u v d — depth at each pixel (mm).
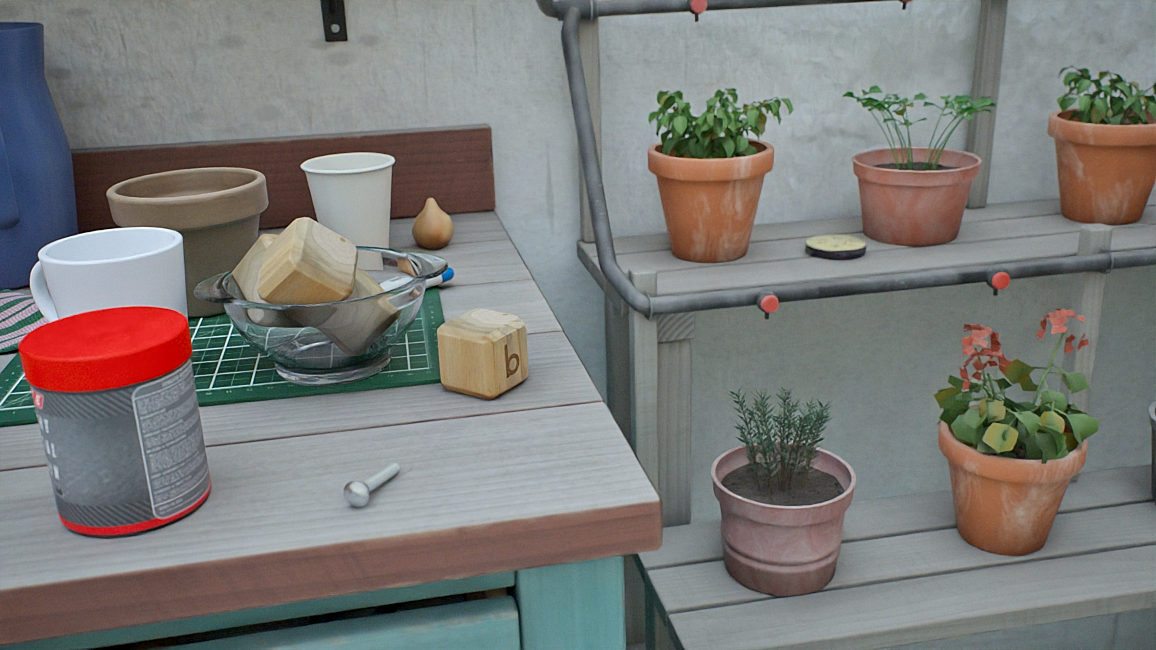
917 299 1301
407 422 656
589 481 574
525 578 583
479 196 1130
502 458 603
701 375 1278
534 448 613
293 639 555
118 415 516
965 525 1017
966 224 1178
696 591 964
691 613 934
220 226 803
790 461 1021
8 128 890
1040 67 1235
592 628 602
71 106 1048
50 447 528
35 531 547
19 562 520
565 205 1176
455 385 684
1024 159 1269
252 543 528
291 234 651
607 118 1154
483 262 965
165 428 532
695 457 1314
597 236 974
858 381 1323
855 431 1346
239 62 1065
